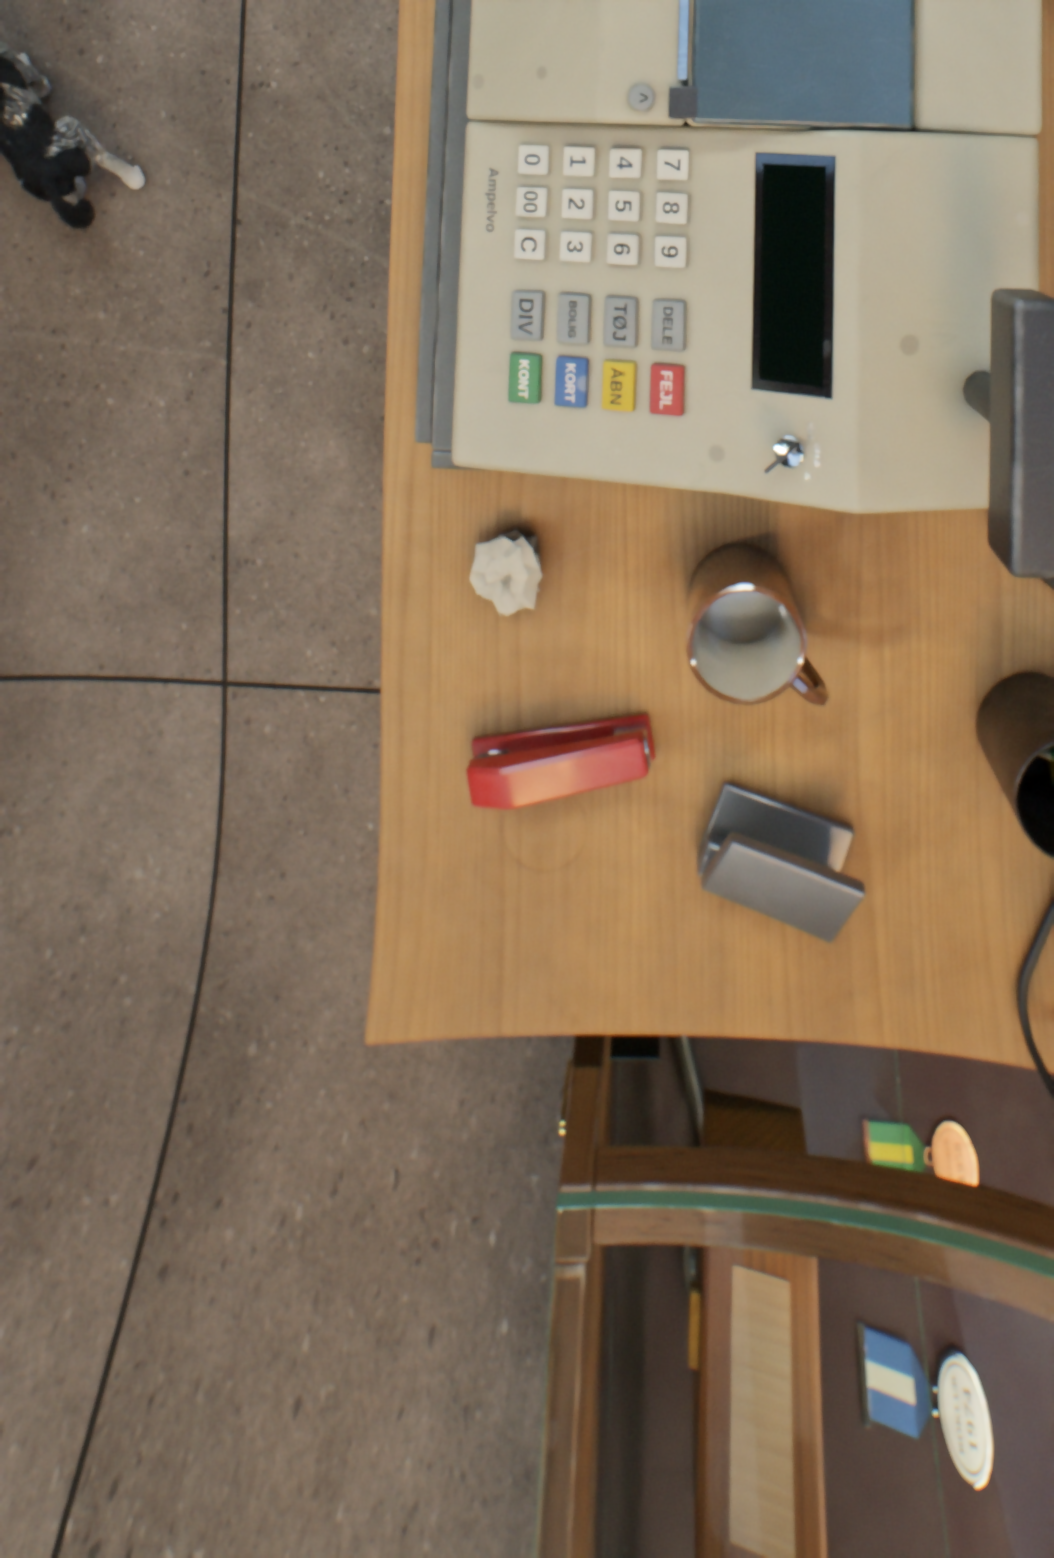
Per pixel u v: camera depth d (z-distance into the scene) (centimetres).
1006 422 59.5
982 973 84.6
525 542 85.0
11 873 171.8
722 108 71.0
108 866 171.7
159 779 172.7
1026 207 71.5
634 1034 93.3
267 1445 167.5
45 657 174.4
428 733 86.1
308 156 181.5
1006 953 84.7
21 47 183.1
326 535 176.2
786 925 84.8
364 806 172.4
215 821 172.2
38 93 179.2
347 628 174.9
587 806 85.6
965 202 70.9
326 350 178.8
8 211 180.7
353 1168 168.7
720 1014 84.3
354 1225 168.4
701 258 73.1
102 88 182.5
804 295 70.4
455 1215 168.3
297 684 174.1
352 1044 169.7
